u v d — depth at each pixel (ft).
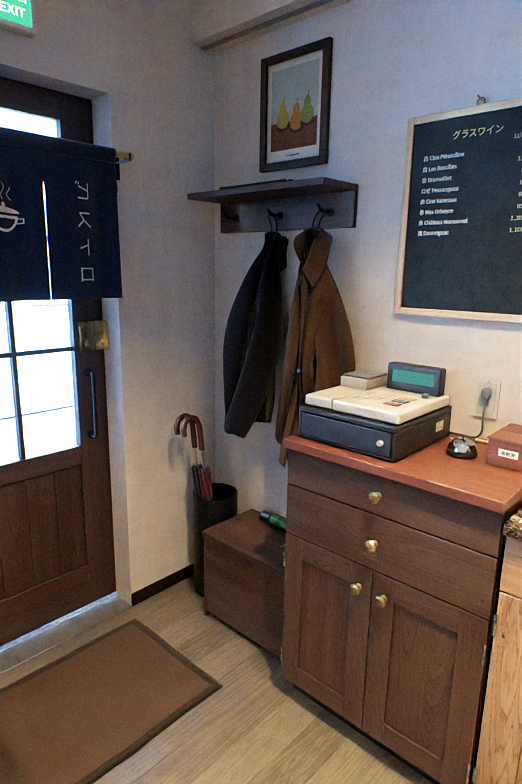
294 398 6.436
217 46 6.968
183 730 5.683
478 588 4.295
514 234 4.951
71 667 6.514
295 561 5.656
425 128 5.357
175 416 7.753
